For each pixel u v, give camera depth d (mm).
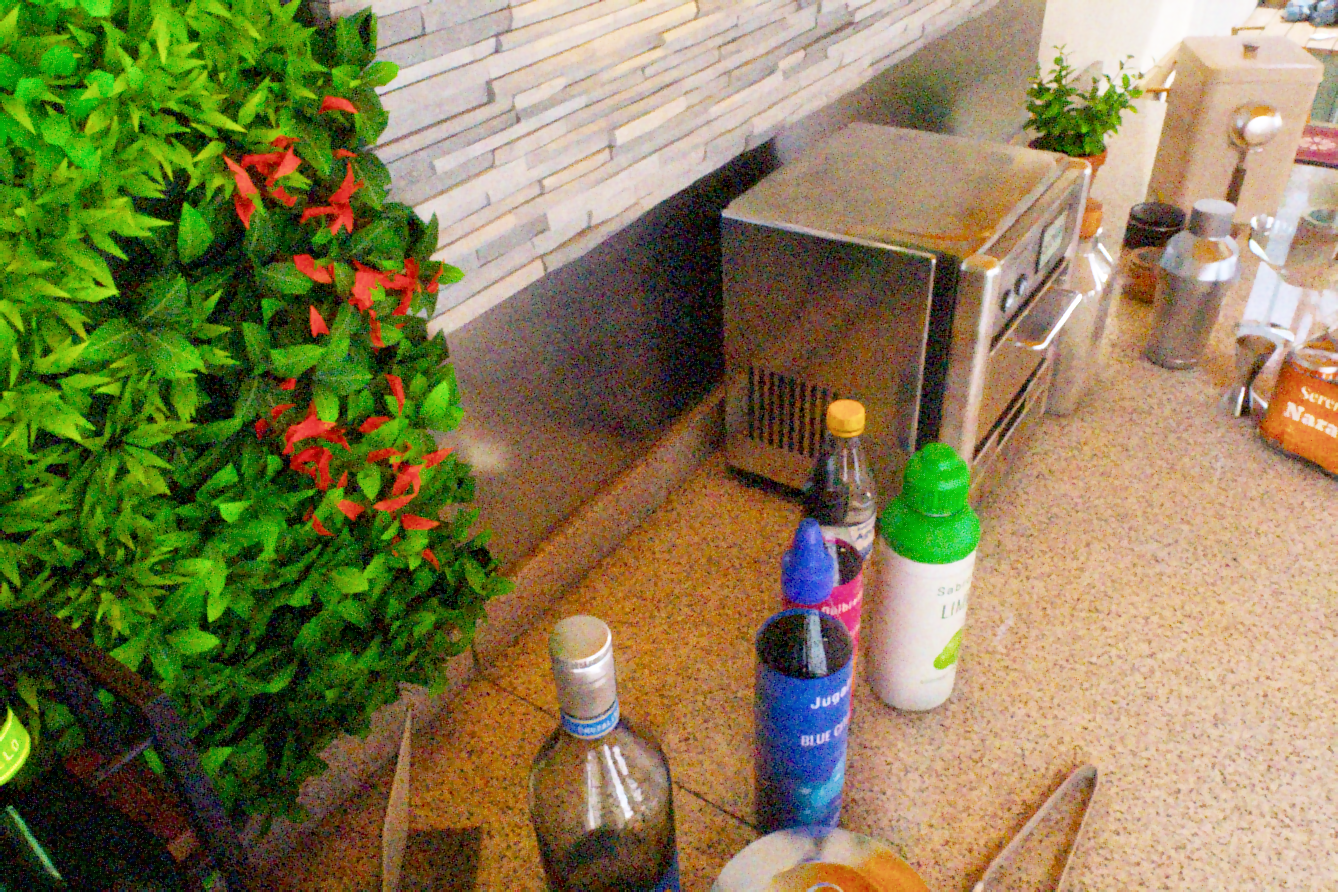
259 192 609
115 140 488
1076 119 1600
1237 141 1540
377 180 619
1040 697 877
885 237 884
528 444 905
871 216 905
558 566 984
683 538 1071
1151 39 2572
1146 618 946
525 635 967
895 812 793
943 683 855
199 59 539
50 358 478
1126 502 1084
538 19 735
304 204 607
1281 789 793
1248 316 1392
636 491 1065
